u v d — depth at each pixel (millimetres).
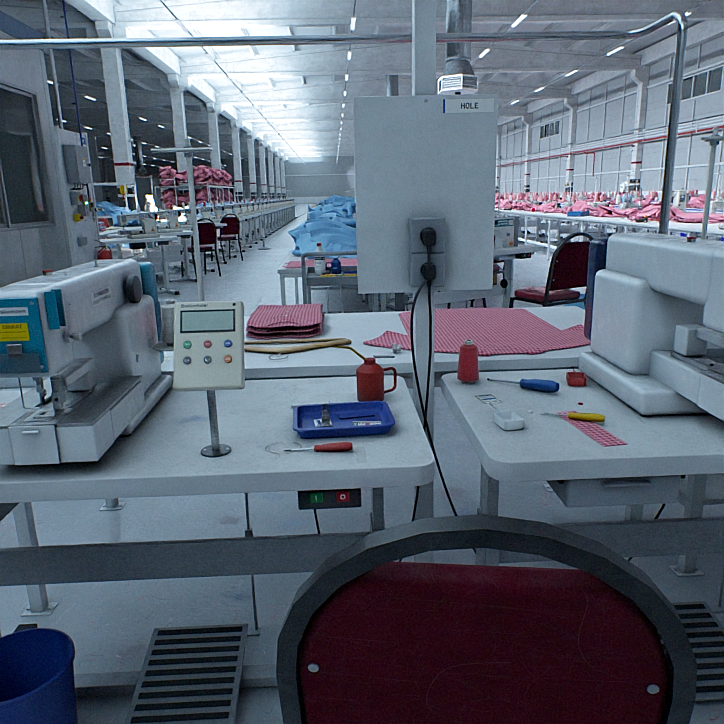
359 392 1503
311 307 2407
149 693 1561
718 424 1314
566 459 1162
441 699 691
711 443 1218
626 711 668
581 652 639
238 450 1240
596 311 1631
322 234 5161
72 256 6388
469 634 645
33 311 1057
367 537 626
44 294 1062
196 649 1678
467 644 651
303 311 2316
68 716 1411
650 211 8665
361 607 645
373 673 685
